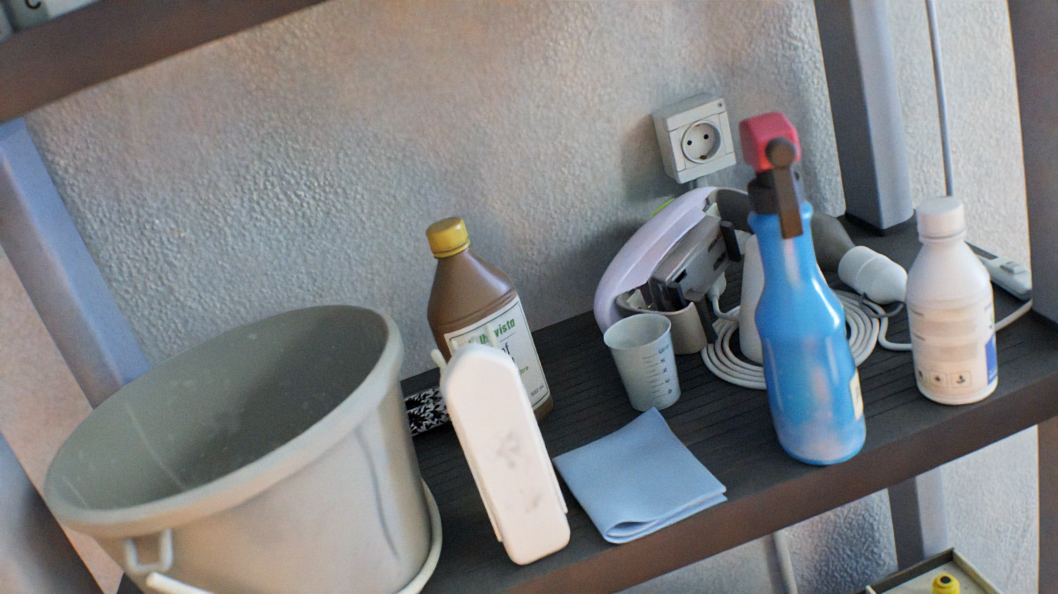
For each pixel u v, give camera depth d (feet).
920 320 2.062
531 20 2.917
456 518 2.329
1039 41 1.922
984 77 3.298
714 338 2.679
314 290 3.121
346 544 1.854
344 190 3.007
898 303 2.610
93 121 2.779
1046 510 2.569
